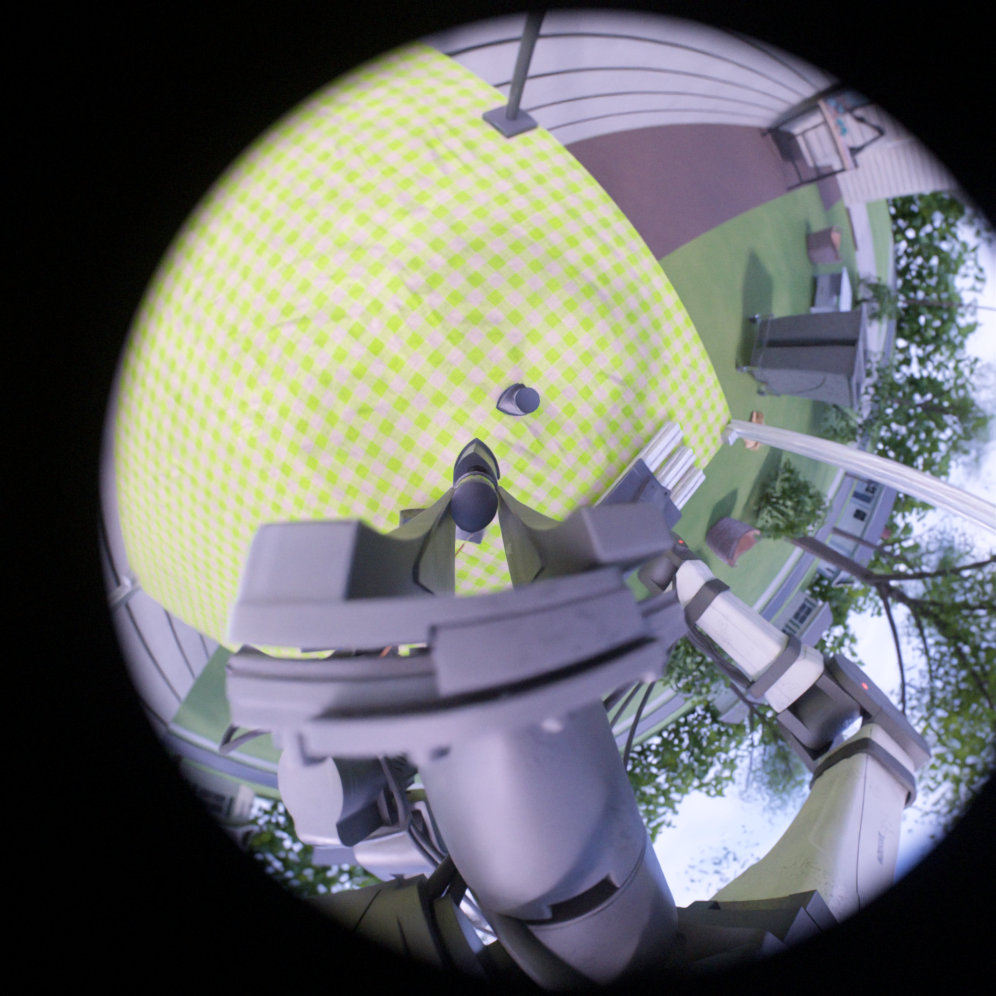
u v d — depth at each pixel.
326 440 0.185
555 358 0.275
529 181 0.140
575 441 0.339
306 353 0.132
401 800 0.054
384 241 0.119
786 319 1.008
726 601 0.213
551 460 0.336
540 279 0.219
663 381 0.356
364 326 0.158
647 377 0.341
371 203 0.082
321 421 0.173
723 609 0.209
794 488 1.990
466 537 0.297
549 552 0.056
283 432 0.148
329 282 0.110
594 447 0.356
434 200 0.115
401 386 0.210
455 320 0.205
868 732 0.052
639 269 0.254
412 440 0.241
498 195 0.140
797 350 0.980
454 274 0.177
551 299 0.237
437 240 0.146
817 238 0.985
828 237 0.876
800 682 0.123
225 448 0.097
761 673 0.154
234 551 0.131
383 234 0.113
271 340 0.097
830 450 0.270
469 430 0.270
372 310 0.154
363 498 0.235
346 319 0.143
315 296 0.108
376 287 0.143
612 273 0.245
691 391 0.389
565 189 0.160
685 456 0.408
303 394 0.149
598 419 0.339
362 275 0.127
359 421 0.200
